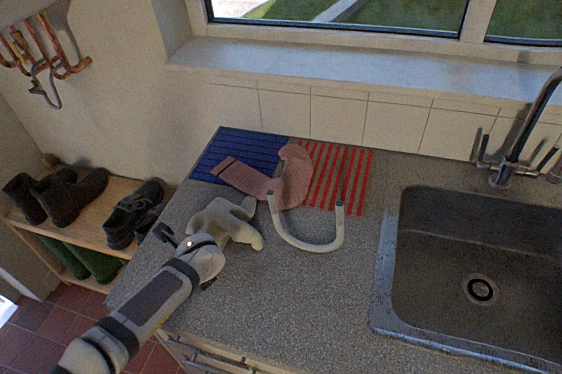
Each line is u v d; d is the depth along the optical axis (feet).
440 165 3.040
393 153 3.198
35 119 4.704
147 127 4.097
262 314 2.271
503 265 2.967
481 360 1.965
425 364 1.993
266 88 3.155
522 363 1.941
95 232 4.313
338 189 2.940
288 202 2.852
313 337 2.149
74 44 3.520
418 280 2.943
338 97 3.009
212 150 3.417
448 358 2.003
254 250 2.603
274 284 2.406
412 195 3.001
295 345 2.125
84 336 1.135
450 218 3.054
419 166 3.051
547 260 2.959
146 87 3.645
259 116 3.411
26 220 4.533
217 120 3.667
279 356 2.089
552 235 2.827
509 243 3.028
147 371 4.901
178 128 3.943
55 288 5.894
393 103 2.886
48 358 5.105
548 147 2.711
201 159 3.338
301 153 3.241
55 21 3.377
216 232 2.613
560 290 2.774
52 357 5.106
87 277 5.601
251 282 2.429
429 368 1.976
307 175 3.042
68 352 1.076
